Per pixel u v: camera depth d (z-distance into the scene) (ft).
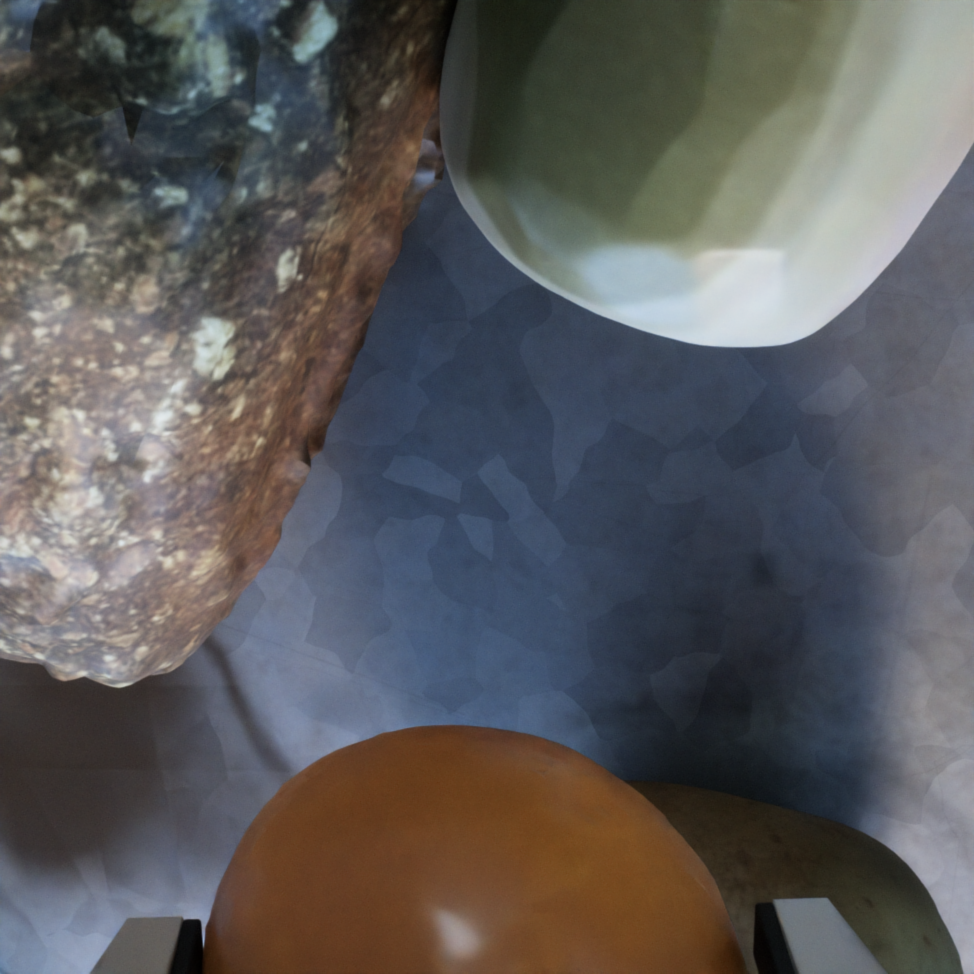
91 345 0.775
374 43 0.774
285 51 0.749
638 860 0.615
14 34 0.710
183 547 0.874
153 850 1.155
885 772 1.010
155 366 0.790
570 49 0.719
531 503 1.007
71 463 0.806
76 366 0.779
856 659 0.991
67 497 0.816
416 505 1.025
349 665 1.072
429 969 0.573
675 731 1.033
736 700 1.017
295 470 0.902
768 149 0.705
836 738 1.010
